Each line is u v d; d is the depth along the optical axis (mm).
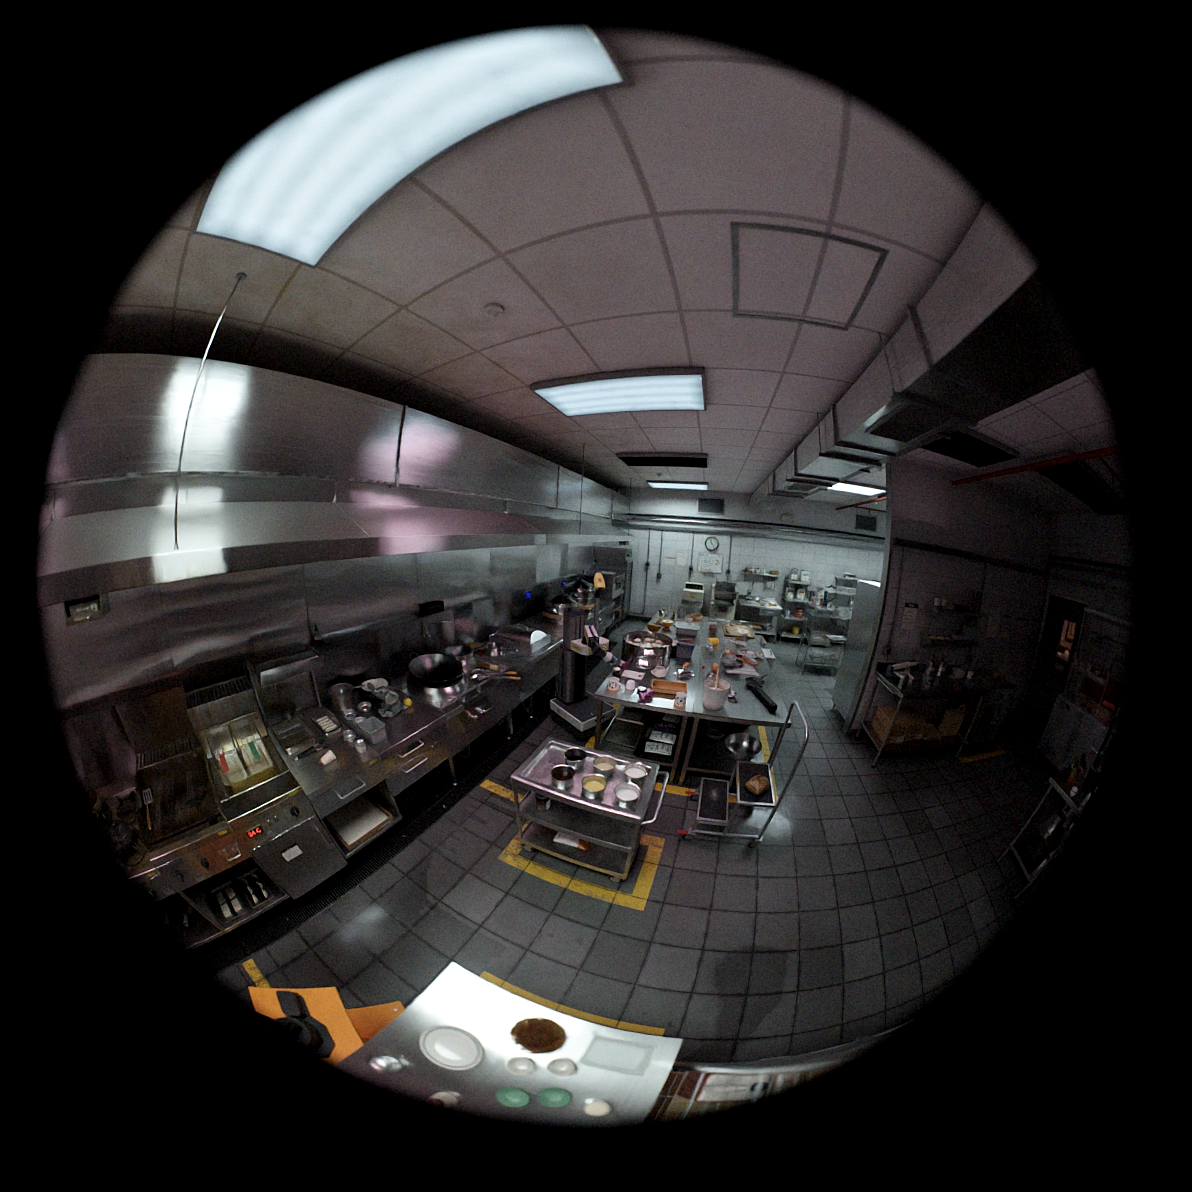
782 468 3293
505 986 569
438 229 557
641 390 1995
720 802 1760
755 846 1481
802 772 2196
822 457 1987
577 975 687
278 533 918
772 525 6254
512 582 4313
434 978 509
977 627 1753
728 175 309
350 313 887
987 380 321
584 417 2782
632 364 1710
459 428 2274
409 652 2573
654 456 3936
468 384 1990
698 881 1304
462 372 1787
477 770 2378
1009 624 1439
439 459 2143
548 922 1038
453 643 3138
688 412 2422
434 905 1002
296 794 843
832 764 2190
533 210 544
